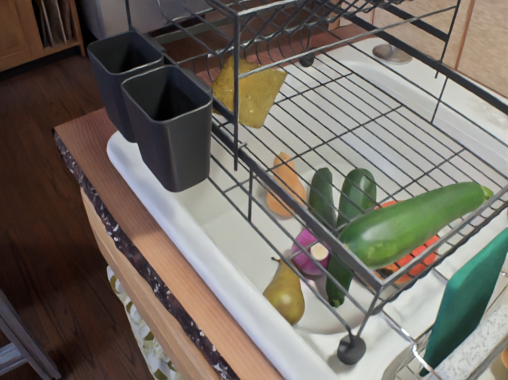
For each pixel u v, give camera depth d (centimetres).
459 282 33.3
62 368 130.9
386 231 38.2
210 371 46.0
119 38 46.6
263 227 76.3
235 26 31.2
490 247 35.4
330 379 35.8
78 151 59.3
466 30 72.0
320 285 67.8
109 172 56.2
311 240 64.9
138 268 50.5
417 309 43.3
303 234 66.8
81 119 64.7
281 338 38.7
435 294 44.5
